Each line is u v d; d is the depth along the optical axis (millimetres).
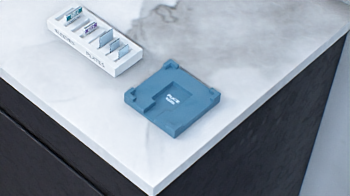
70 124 1290
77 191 1475
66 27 1395
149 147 1258
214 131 1281
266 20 1449
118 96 1324
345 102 1639
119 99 1320
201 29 1430
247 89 1341
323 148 1770
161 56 1385
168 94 1323
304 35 1427
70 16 1389
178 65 1344
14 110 1473
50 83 1338
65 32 1387
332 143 1739
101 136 1269
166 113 1285
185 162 1247
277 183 1720
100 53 1356
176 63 1346
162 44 1404
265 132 1477
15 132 1529
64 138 1386
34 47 1391
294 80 1437
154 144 1262
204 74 1360
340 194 1817
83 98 1319
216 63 1378
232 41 1413
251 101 1324
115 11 1454
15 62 1367
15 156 1599
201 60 1381
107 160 1267
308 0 1487
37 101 1330
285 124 1538
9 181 1705
